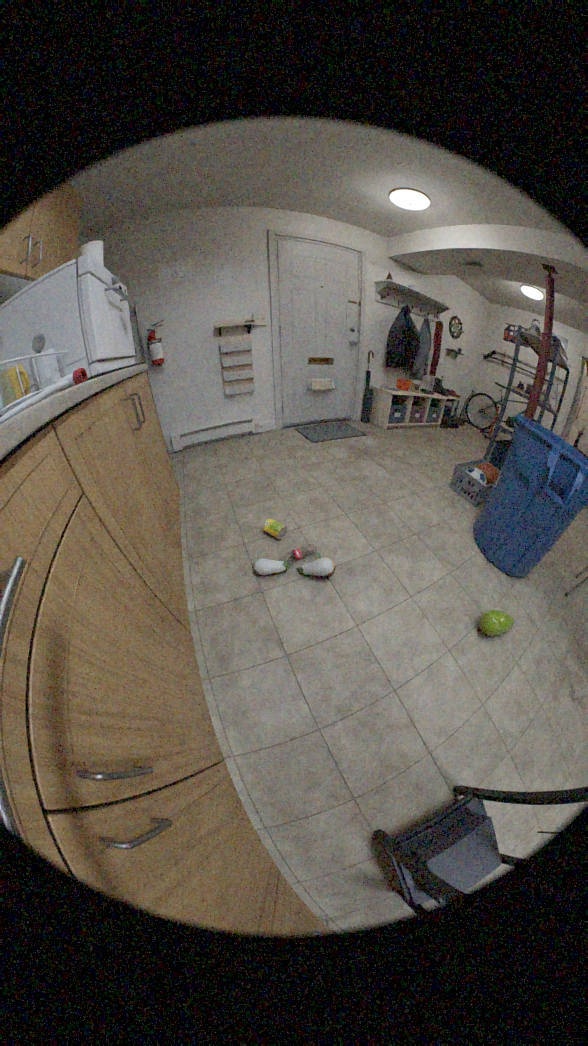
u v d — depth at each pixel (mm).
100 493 368
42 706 91
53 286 168
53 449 219
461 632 774
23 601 127
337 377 2087
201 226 704
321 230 939
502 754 325
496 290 1123
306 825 310
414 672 693
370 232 956
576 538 1065
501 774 256
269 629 868
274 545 1189
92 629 237
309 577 1044
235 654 791
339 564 1090
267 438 2182
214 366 1709
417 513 1344
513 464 787
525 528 766
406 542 1173
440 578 990
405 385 2185
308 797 397
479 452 2156
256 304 1423
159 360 1406
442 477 1672
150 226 529
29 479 166
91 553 297
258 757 511
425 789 342
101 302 341
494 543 974
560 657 504
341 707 635
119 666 263
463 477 1459
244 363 1741
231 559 1128
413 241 825
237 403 2028
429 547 1139
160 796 147
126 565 422
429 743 477
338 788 414
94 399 356
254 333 1614
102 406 399
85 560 274
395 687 663
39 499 185
